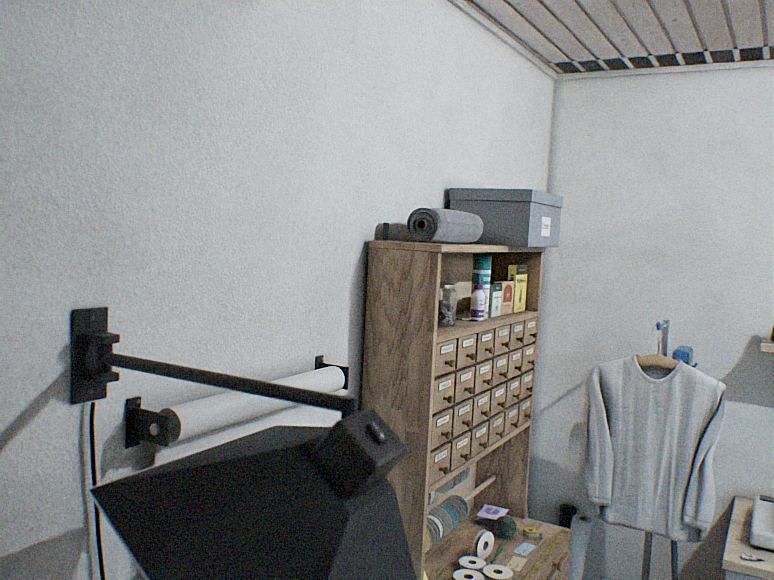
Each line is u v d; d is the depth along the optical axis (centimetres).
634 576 283.6
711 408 229.4
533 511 303.3
